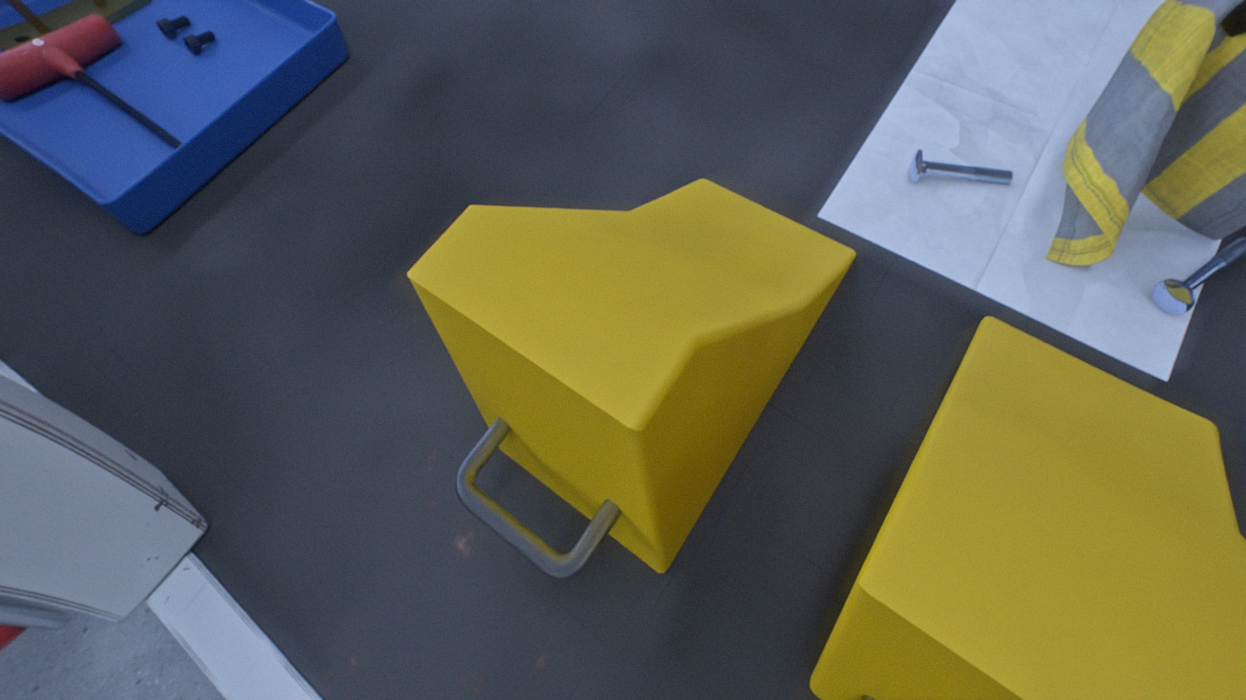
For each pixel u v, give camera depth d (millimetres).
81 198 542
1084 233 415
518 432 341
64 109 591
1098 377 374
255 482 403
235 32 628
